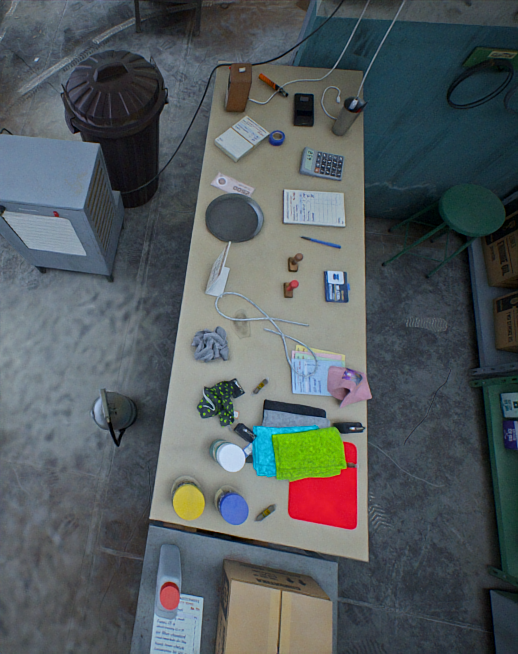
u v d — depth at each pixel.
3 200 1.326
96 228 1.511
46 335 1.969
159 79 1.619
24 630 1.560
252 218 1.104
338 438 0.838
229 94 1.167
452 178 1.708
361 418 0.913
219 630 0.886
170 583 0.750
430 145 1.549
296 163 1.160
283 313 1.008
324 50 1.246
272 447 0.865
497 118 1.382
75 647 1.535
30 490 1.732
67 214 1.348
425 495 1.642
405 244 1.861
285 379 0.952
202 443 0.914
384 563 1.570
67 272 2.080
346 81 1.254
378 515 1.627
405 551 1.579
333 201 1.098
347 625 1.509
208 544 0.975
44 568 1.628
